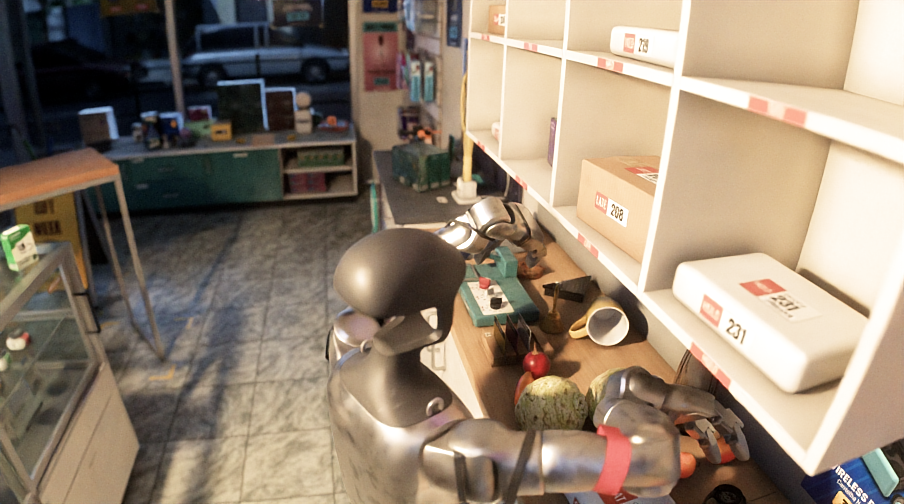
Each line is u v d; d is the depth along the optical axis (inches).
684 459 29.16
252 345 99.55
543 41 39.35
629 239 28.54
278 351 98.21
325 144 160.03
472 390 41.99
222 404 83.84
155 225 152.60
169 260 131.48
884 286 12.30
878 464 21.41
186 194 156.98
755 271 22.93
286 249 139.23
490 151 48.64
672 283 25.29
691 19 19.74
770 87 19.77
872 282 22.11
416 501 22.76
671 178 22.69
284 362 95.21
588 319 41.99
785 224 25.49
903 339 12.91
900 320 12.44
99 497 53.92
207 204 159.85
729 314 20.51
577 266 55.87
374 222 96.69
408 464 21.83
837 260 24.21
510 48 42.04
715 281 22.02
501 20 47.71
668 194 23.01
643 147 35.13
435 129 127.42
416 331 24.81
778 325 18.75
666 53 23.15
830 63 22.01
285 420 81.43
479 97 55.21
